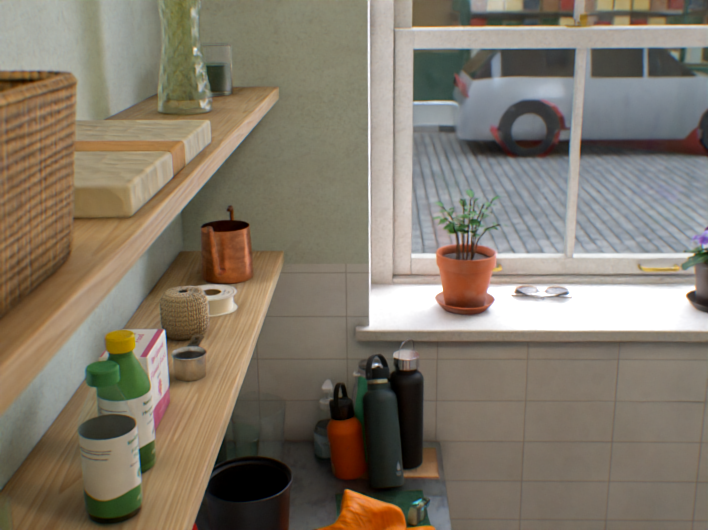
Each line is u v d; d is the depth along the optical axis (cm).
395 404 189.2
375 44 214.3
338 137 190.5
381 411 187.3
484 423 208.5
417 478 194.2
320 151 191.4
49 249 63.4
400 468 187.4
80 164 89.1
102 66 140.5
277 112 189.2
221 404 123.1
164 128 111.0
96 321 137.5
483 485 213.0
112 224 78.8
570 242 230.1
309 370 205.5
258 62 186.4
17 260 57.6
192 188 99.4
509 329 199.8
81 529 95.2
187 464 107.8
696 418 207.3
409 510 176.5
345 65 186.3
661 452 209.9
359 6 183.0
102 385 92.5
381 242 227.9
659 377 204.6
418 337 200.2
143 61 164.8
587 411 207.3
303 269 198.8
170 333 144.7
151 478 104.9
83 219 80.6
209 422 118.1
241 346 142.8
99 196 80.3
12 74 67.7
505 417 208.0
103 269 67.5
